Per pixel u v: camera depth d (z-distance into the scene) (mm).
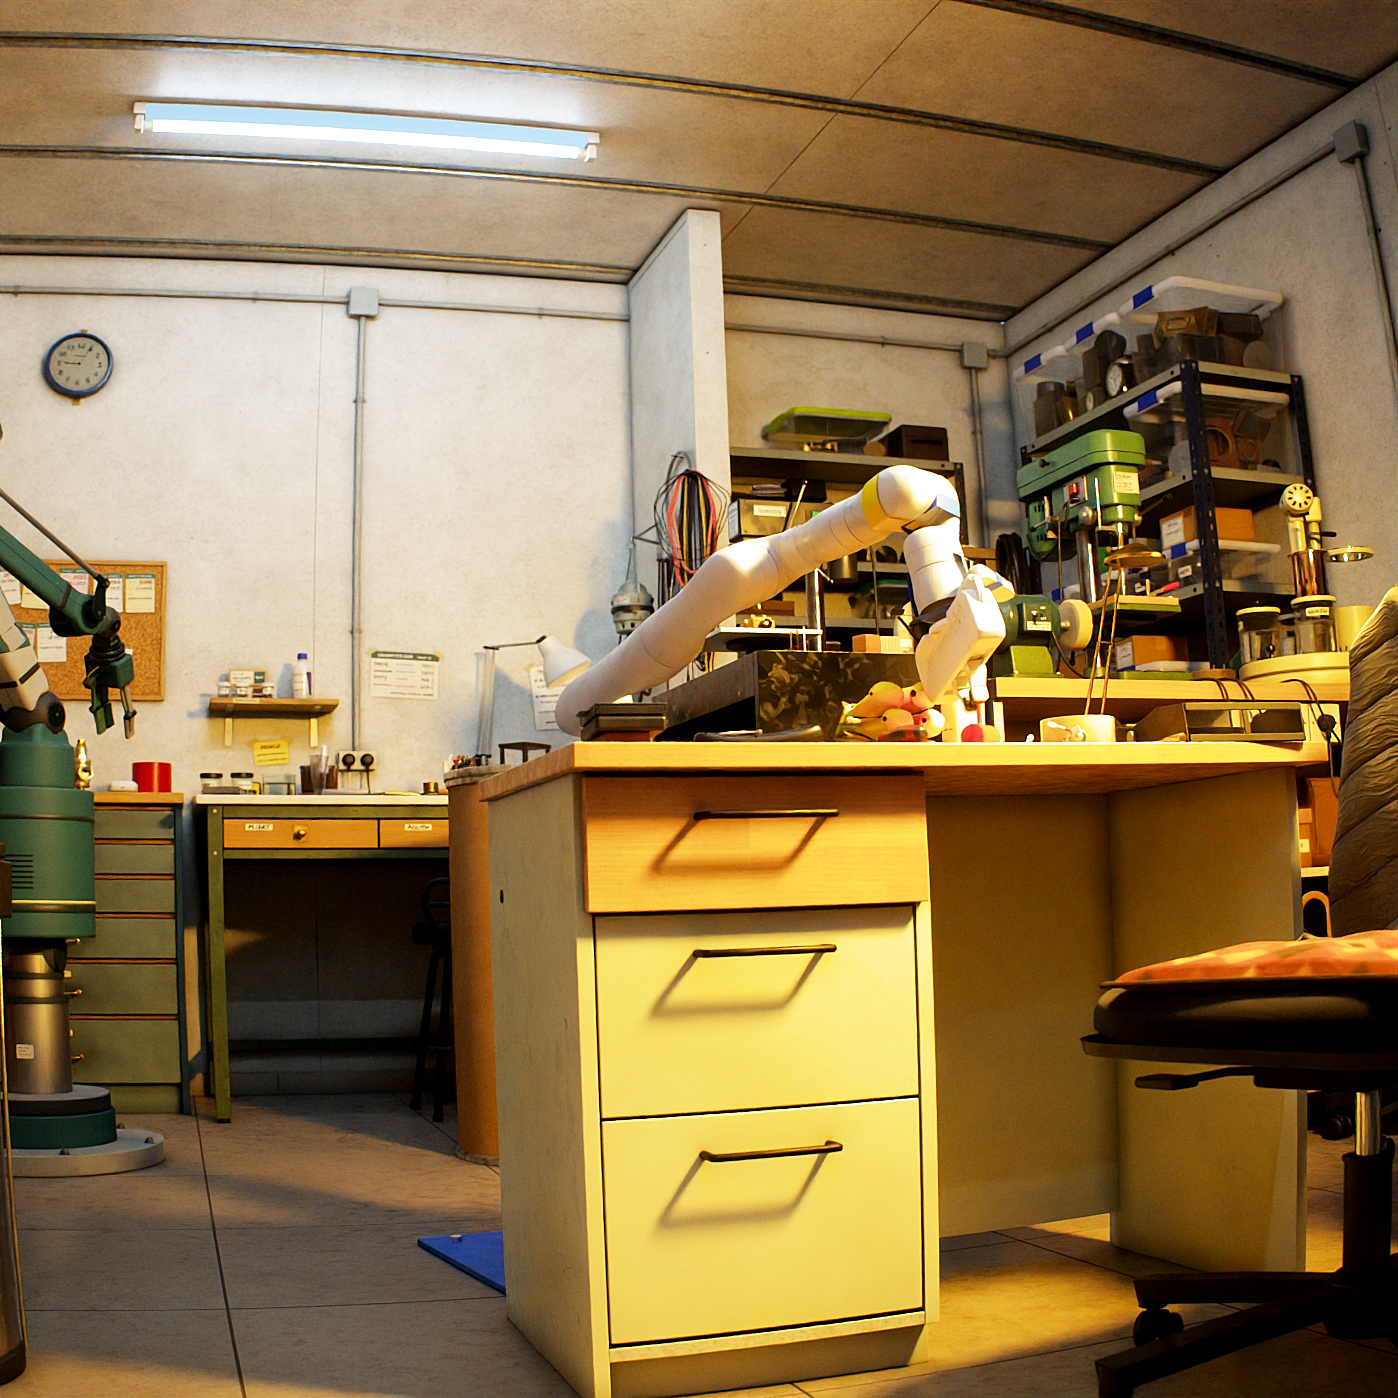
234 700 4678
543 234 5016
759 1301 1707
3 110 3878
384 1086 4813
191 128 3977
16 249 4802
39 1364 1720
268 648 4914
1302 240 4229
